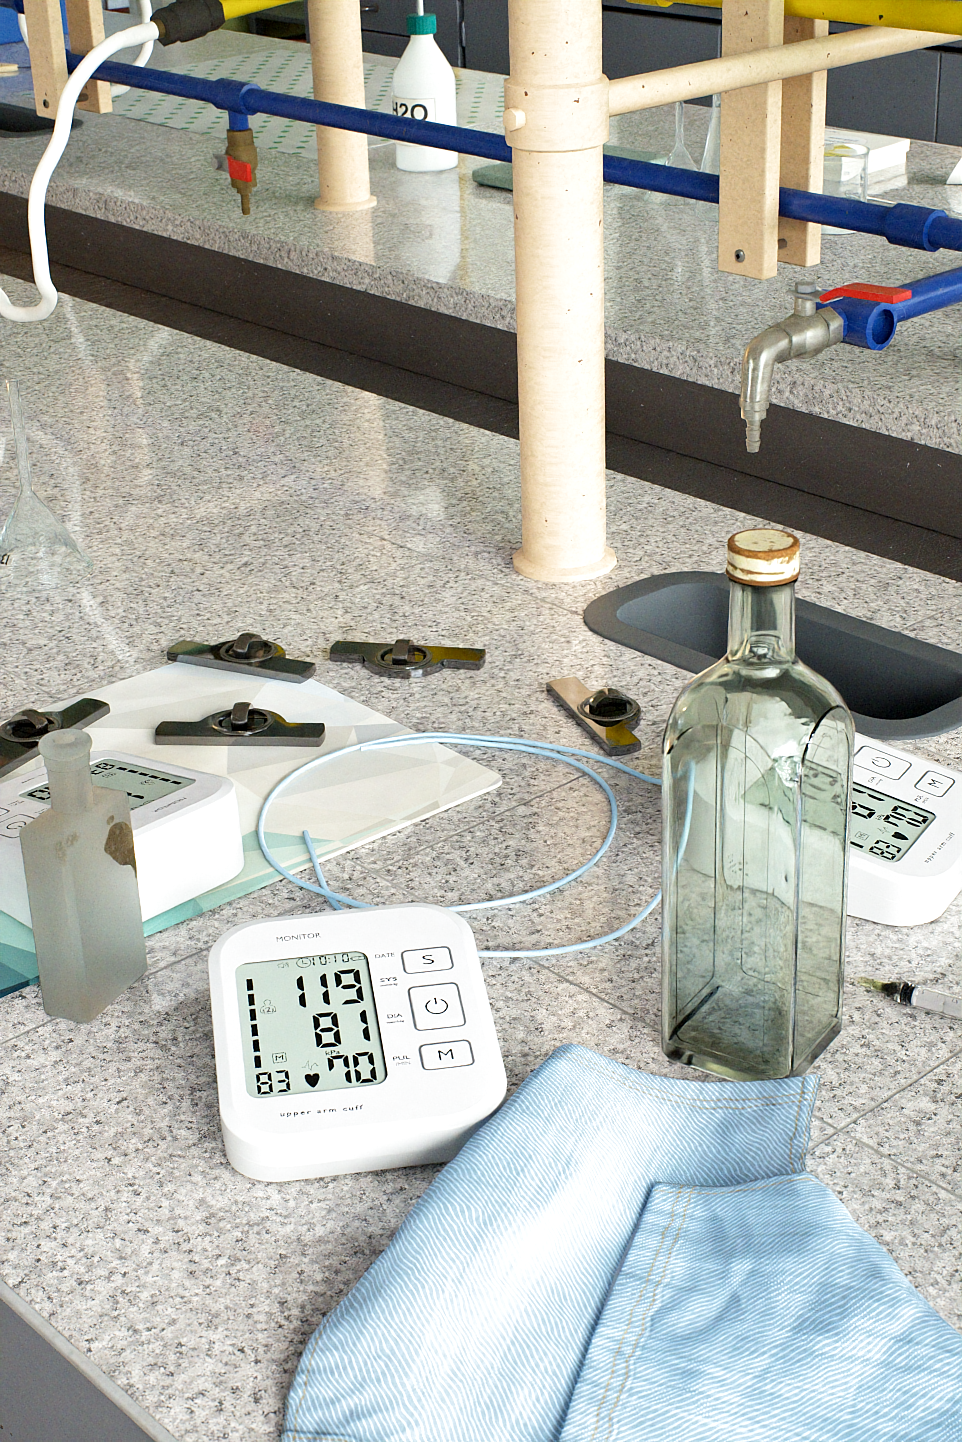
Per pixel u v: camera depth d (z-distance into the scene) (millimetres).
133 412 1801
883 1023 976
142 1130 923
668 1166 879
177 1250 853
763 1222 825
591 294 1379
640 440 1999
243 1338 808
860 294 1254
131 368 1912
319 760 1213
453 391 2155
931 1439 736
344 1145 876
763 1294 793
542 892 1085
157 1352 803
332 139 2396
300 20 8089
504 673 1321
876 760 1124
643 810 1161
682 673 1313
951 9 1444
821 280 2098
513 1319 785
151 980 1027
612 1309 793
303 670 1311
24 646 1380
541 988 1010
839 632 1358
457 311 2134
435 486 1620
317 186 2536
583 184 1346
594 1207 838
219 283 2419
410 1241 810
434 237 2301
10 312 1888
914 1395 748
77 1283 838
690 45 4335
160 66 3303
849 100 4090
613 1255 823
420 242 2284
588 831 1142
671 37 4365
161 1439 764
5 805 1117
